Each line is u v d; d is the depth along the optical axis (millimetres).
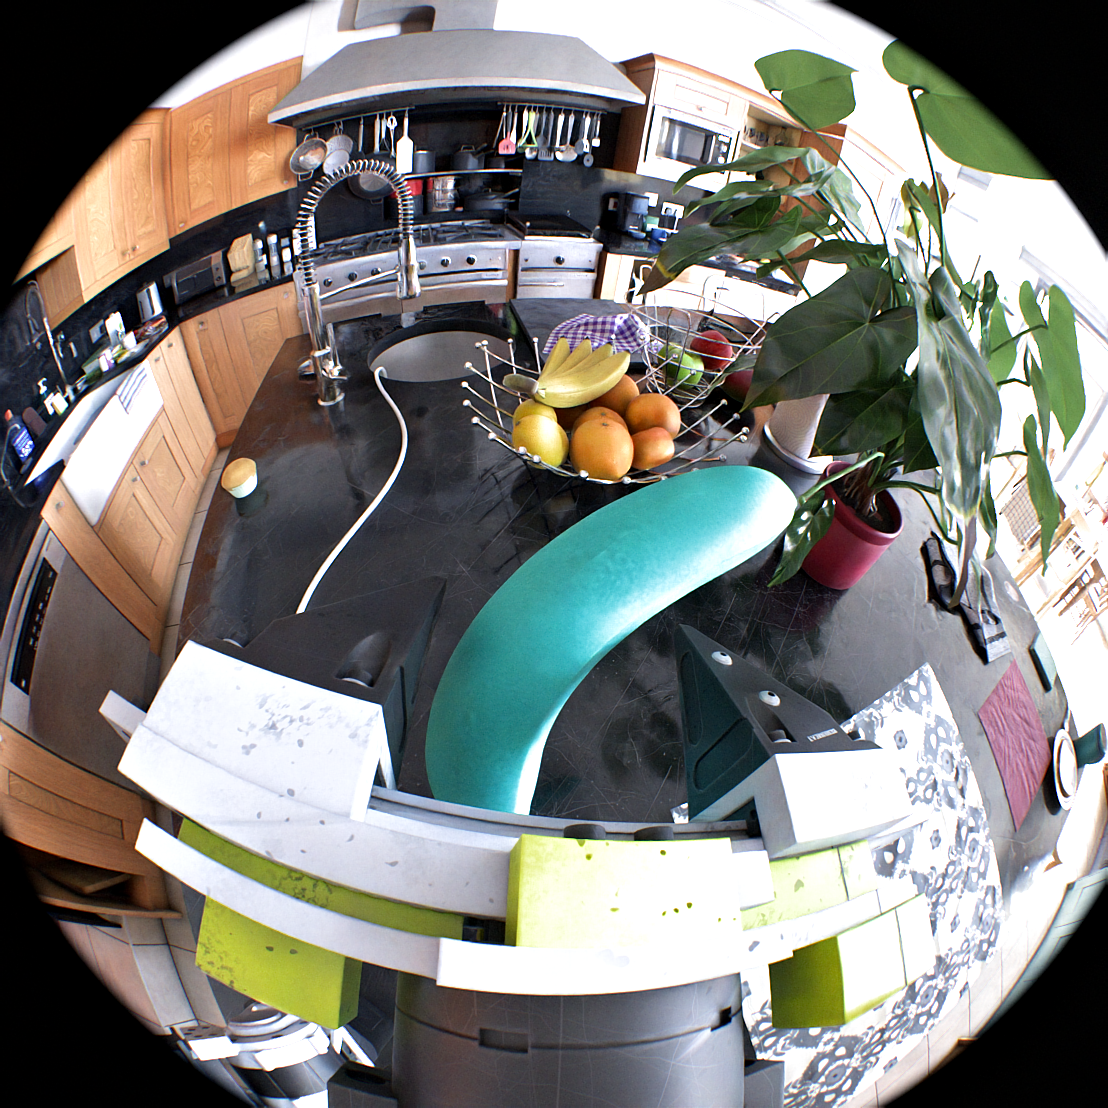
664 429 546
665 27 779
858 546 453
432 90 952
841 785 70
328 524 498
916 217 290
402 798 65
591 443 476
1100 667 1610
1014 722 400
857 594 525
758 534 123
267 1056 54
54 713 428
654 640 453
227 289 1301
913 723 406
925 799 342
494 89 1053
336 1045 101
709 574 128
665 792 357
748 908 51
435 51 678
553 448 482
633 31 825
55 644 499
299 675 64
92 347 869
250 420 623
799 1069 139
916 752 382
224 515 487
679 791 358
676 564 118
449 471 573
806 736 84
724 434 705
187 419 1407
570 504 557
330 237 1604
